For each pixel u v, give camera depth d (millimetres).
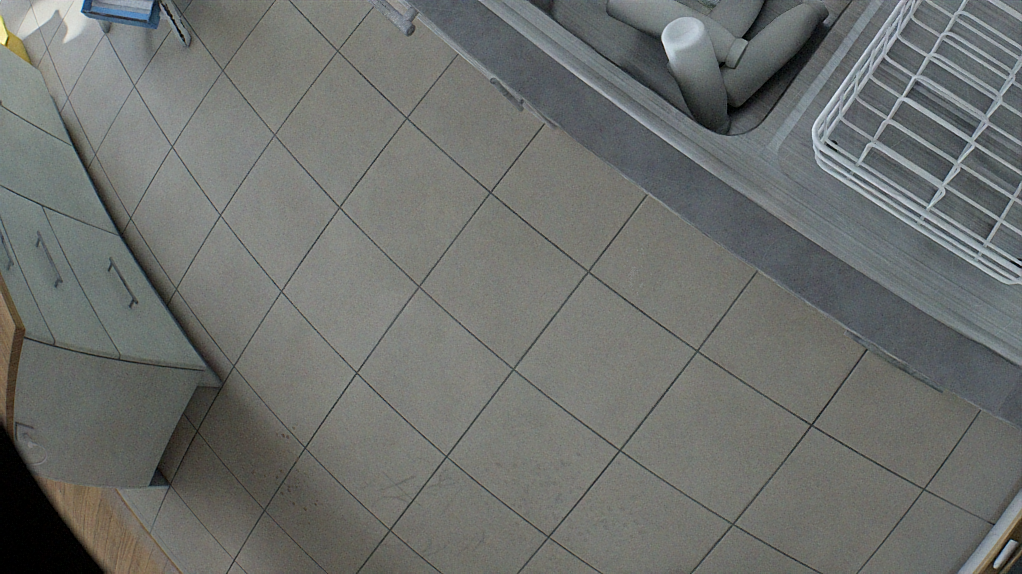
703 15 1049
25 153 1227
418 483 1444
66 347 860
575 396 1568
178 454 1352
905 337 815
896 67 946
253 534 1294
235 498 1334
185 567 1161
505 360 1592
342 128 1793
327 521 1360
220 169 1721
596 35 1141
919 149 907
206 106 1790
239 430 1429
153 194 1669
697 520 1460
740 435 1549
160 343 1265
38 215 1104
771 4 1168
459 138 1800
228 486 1346
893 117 920
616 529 1440
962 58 953
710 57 971
